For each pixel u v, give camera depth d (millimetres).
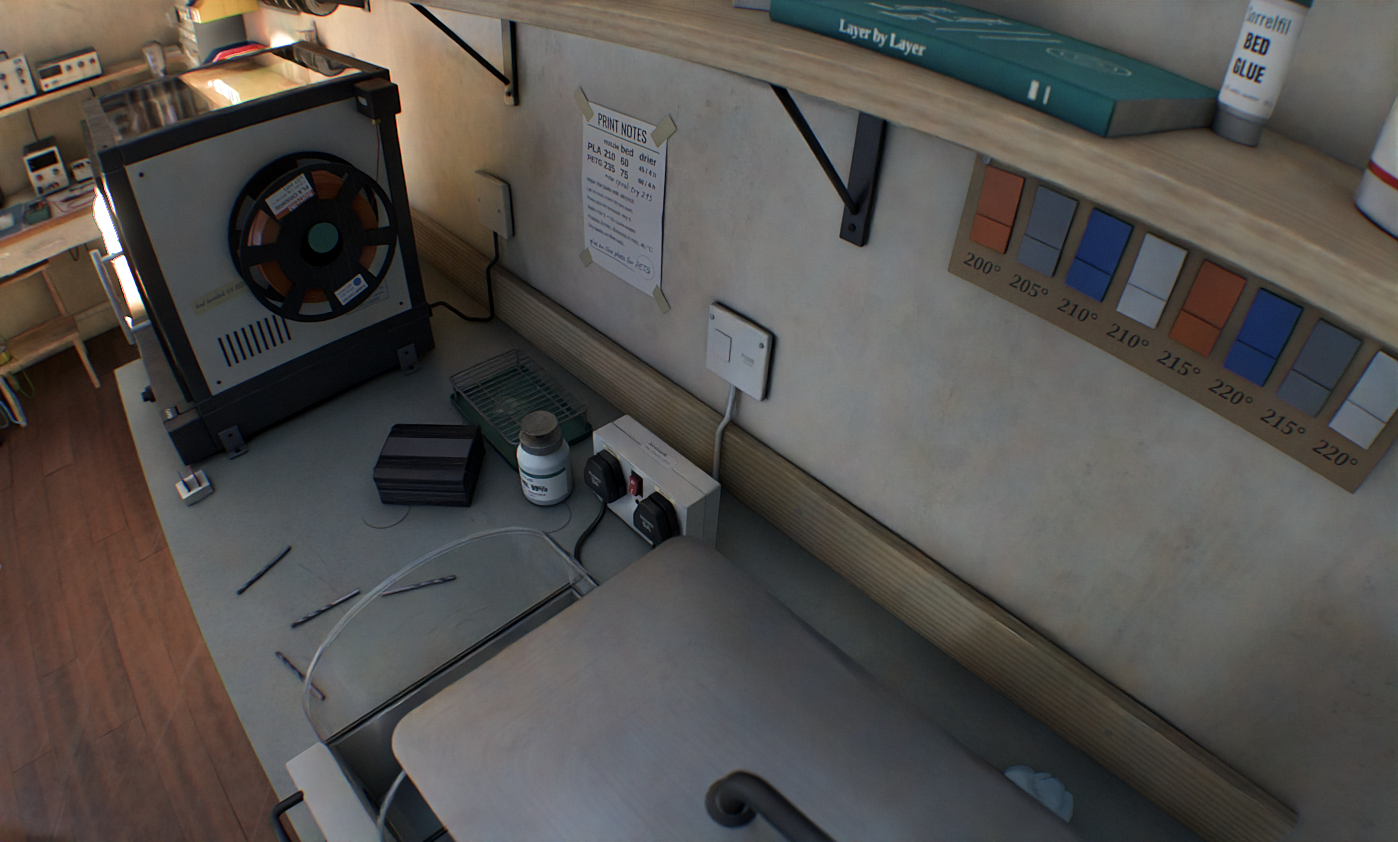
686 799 265
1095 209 432
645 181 767
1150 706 575
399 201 890
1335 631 418
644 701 298
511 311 1108
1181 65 357
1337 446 371
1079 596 590
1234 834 526
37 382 2333
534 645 317
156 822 1228
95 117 691
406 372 1024
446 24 921
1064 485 557
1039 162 251
